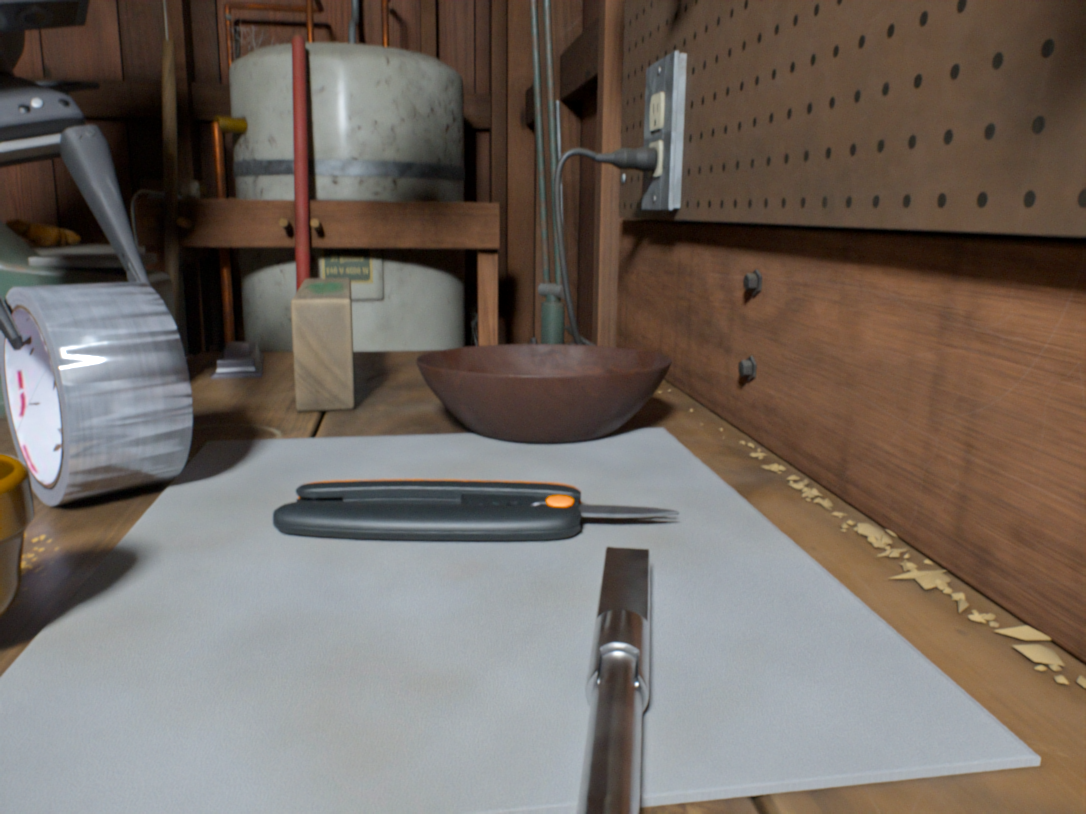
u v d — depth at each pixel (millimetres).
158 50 2147
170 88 1535
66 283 639
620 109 1115
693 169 650
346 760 236
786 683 278
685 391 727
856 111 411
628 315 916
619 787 202
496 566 366
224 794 222
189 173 2131
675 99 665
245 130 1715
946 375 369
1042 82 290
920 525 391
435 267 1808
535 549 385
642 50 786
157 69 2155
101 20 2112
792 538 410
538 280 1756
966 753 243
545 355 679
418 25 2235
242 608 325
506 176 2256
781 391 536
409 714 258
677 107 668
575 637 306
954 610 337
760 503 458
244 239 1589
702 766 236
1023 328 322
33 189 2163
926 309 383
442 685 274
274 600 332
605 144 1121
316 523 387
